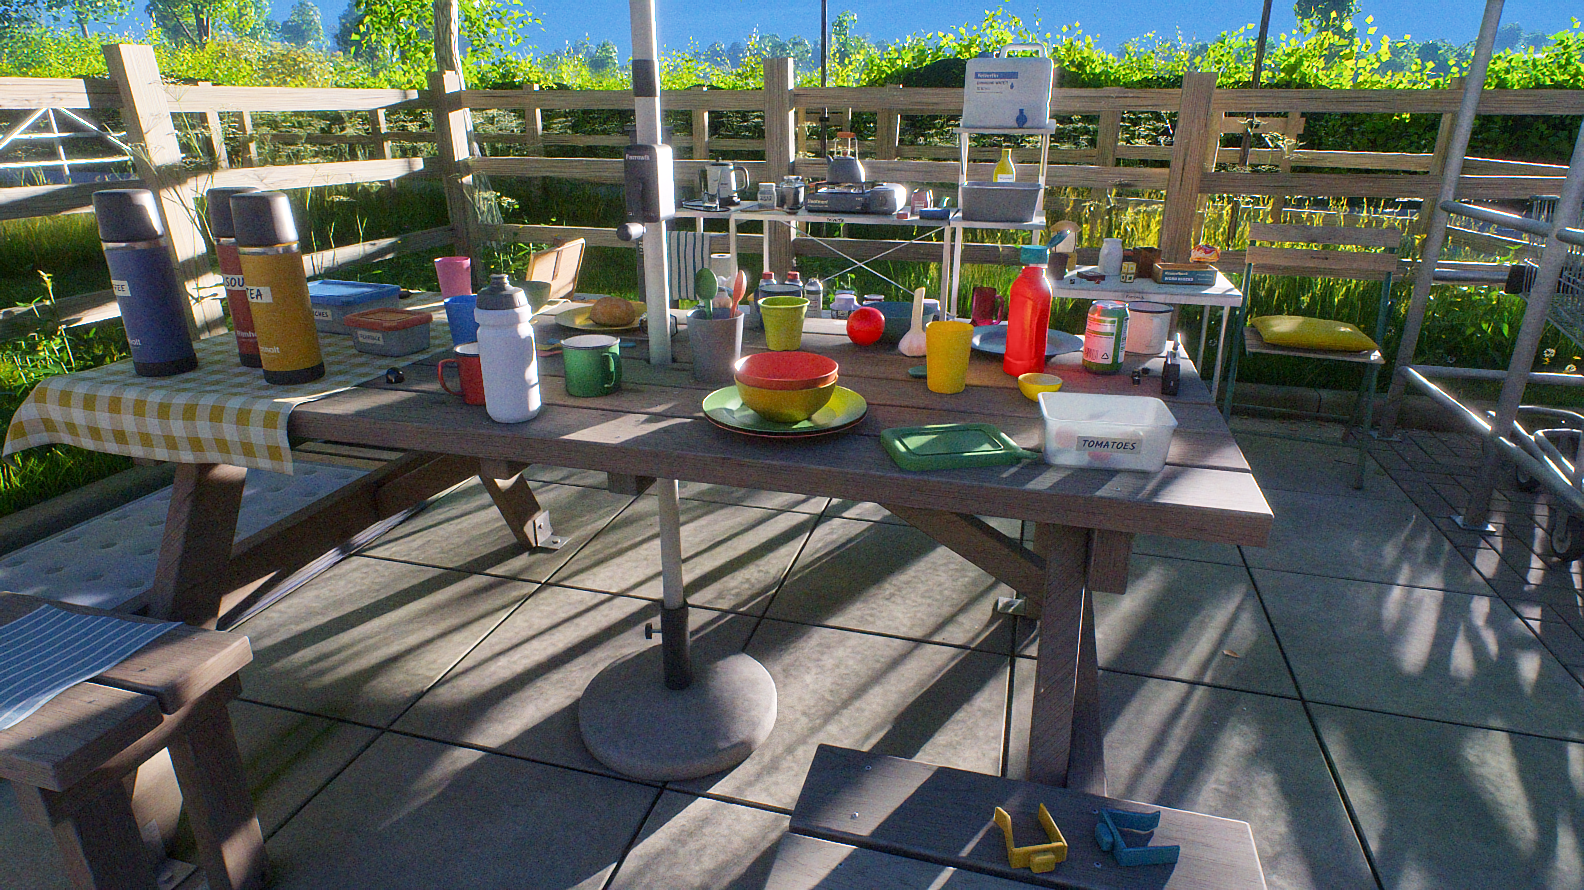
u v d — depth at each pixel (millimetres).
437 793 1595
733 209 3390
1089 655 1301
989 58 3099
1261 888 862
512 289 1189
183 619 1441
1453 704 1846
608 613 2165
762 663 1972
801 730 1760
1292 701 1853
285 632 2082
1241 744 1727
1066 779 1075
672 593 1685
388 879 1417
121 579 2105
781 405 1164
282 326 1356
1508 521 2671
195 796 1277
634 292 5312
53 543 2280
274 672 1934
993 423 1237
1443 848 1484
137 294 1381
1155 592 2269
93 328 2994
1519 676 1937
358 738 1734
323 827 1519
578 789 1605
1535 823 1537
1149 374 1470
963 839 918
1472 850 1480
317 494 2580
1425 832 1517
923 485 1057
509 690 1877
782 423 1201
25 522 2401
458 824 1526
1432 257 3094
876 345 1643
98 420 1365
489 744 1718
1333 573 2367
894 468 1080
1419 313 3163
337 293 1714
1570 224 2314
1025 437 1184
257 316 1350
